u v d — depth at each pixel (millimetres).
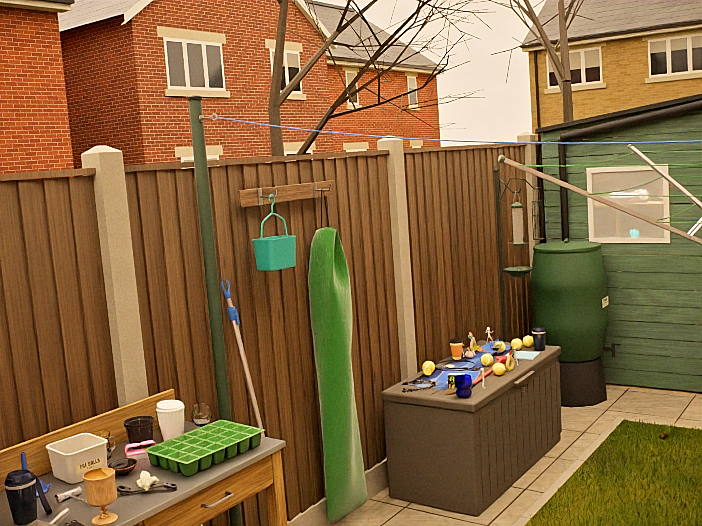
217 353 2939
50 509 2109
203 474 2330
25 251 2464
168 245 2944
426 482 3910
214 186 3132
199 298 3087
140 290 2844
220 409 2969
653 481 3971
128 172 2793
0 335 2397
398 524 3759
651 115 5142
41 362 2506
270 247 3185
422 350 4516
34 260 2485
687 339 5283
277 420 3483
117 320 2714
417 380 4107
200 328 3091
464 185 4907
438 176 4654
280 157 3452
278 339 3472
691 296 5228
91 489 2010
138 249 2837
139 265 2841
